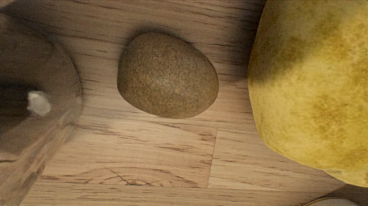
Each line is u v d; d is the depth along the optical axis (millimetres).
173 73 113
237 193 185
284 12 111
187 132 169
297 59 104
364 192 208
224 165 179
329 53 99
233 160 180
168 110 121
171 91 114
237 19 162
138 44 118
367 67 97
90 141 158
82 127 156
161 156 169
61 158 157
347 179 130
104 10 146
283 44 109
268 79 114
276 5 117
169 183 173
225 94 170
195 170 175
